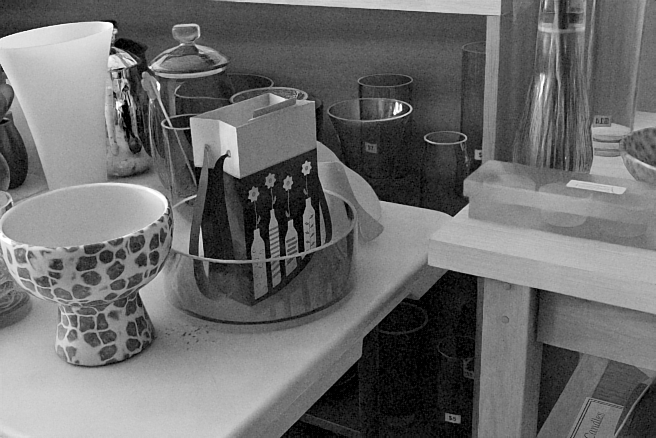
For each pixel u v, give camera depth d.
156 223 0.758
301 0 1.206
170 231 0.786
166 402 0.741
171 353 0.816
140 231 0.742
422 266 0.984
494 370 0.811
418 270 0.975
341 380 1.566
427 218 1.097
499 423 0.831
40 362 0.810
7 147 1.231
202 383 0.766
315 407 1.531
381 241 1.037
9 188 1.260
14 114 1.295
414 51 1.461
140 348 0.815
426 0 1.107
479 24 1.382
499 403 0.822
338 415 1.507
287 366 0.787
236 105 0.884
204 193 0.848
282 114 0.845
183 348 0.824
